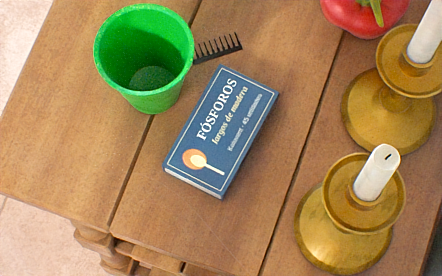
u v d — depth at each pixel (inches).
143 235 31.68
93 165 32.44
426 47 26.03
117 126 32.87
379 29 31.59
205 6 34.24
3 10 68.80
